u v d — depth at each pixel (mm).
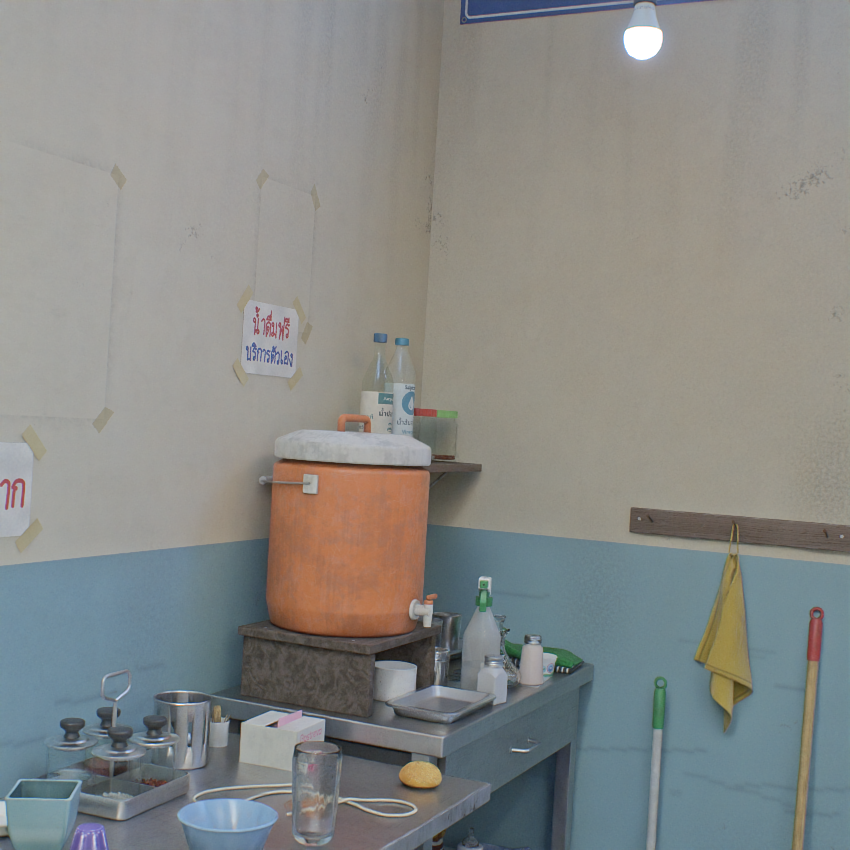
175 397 2302
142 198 2186
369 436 2394
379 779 2128
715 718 2889
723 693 2794
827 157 2812
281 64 2565
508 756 2552
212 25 2344
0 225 1886
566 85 3094
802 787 2717
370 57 2906
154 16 2188
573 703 2922
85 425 2083
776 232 2858
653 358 2978
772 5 2876
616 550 3005
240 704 2400
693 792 2906
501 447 3145
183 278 2305
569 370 3071
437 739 2214
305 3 2636
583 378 3054
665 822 2933
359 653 2312
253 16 2464
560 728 2845
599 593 3021
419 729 2253
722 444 2900
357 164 2877
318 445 2363
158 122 2215
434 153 3244
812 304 2818
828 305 2803
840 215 2796
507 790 3112
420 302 3215
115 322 2139
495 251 3167
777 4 2871
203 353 2374
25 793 1715
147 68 2179
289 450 2406
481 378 3174
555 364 3087
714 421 2909
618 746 2989
